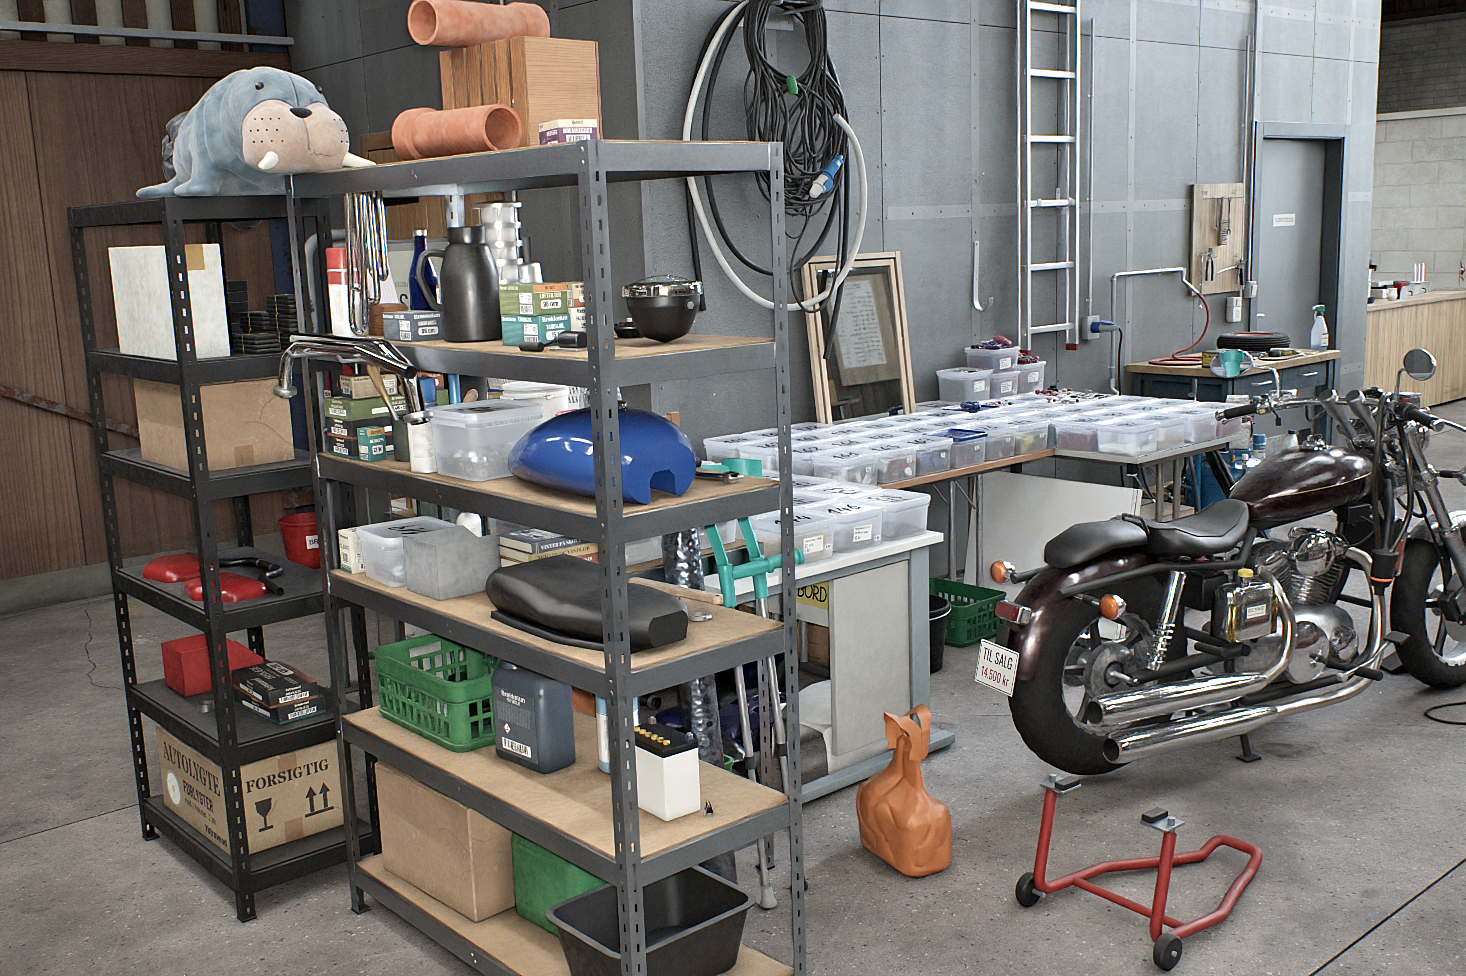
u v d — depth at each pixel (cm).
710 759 338.0
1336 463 436.7
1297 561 436.5
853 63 591.2
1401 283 1097.7
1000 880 364.0
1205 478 637.2
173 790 393.9
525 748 310.5
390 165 289.8
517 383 460.8
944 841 367.6
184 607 355.1
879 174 609.0
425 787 332.7
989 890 358.8
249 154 310.0
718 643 272.8
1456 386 1173.2
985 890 358.9
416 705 333.9
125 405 695.4
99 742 490.5
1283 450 453.4
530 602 280.7
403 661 354.1
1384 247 1329.2
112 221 352.6
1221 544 413.9
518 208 590.7
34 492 672.6
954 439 534.7
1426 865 363.4
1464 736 449.2
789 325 584.6
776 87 544.4
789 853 384.1
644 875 265.5
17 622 653.1
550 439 265.6
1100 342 730.0
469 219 611.8
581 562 297.2
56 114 659.7
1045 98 677.3
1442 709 473.6
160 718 382.6
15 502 667.6
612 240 545.4
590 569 293.6
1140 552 414.9
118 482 697.5
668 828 278.3
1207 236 781.1
